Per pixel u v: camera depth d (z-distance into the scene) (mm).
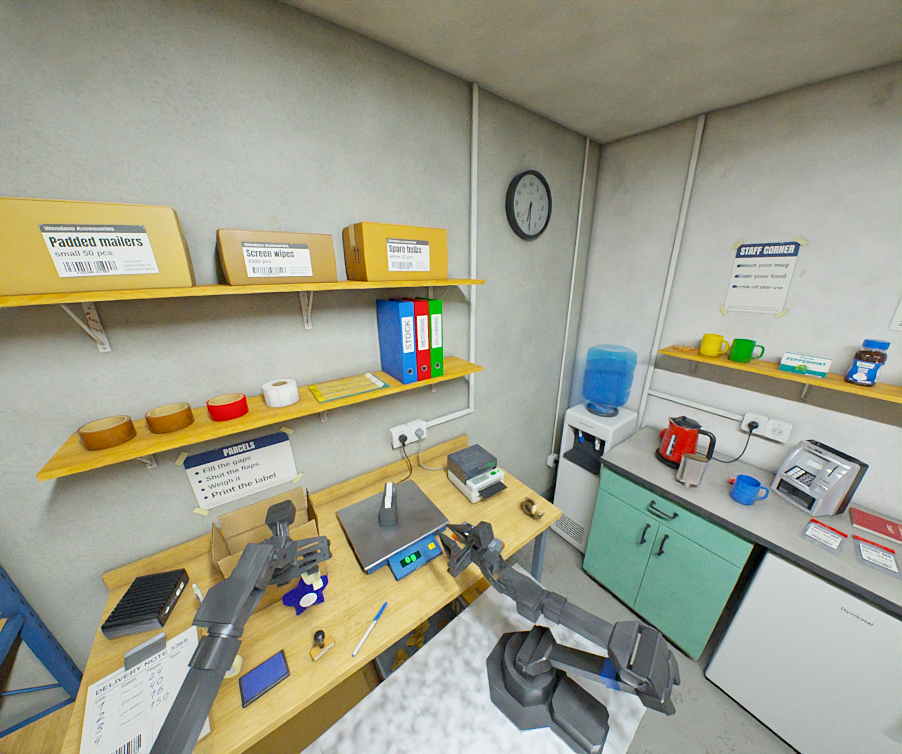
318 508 1215
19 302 522
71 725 594
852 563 939
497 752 628
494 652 800
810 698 1031
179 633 772
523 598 638
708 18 804
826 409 1219
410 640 1289
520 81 1134
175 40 679
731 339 1432
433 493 1304
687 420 1425
